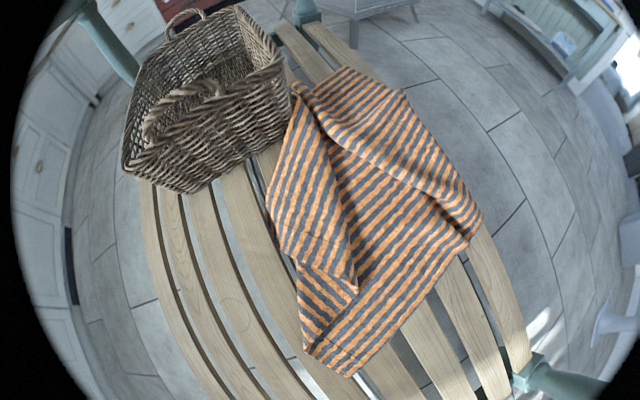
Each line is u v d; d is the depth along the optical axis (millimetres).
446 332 411
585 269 412
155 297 411
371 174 337
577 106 823
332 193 307
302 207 306
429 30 880
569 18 492
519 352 208
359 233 303
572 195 545
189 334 232
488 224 516
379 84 410
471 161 587
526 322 386
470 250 297
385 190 328
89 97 657
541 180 569
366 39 802
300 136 329
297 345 245
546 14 701
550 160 605
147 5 563
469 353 232
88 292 329
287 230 301
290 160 326
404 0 706
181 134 198
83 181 546
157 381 266
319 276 276
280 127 331
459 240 282
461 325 250
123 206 513
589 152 654
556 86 860
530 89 774
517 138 632
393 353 240
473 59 804
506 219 520
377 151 329
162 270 270
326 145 355
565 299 385
